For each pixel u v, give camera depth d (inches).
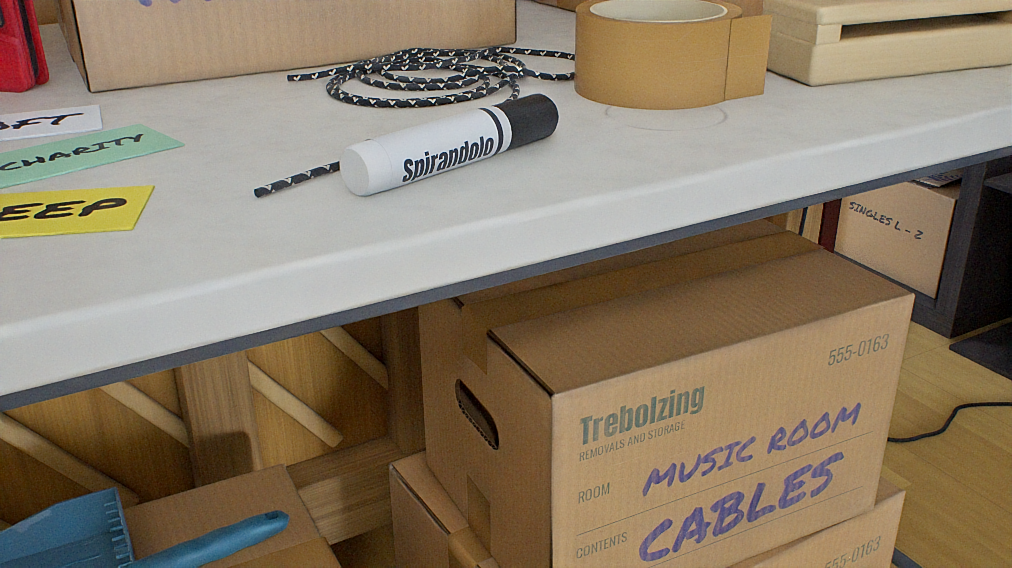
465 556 33.98
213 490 37.43
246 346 15.91
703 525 31.70
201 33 24.23
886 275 77.42
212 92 23.70
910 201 73.79
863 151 19.87
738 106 22.03
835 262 34.25
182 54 24.23
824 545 35.26
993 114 21.58
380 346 48.16
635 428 28.54
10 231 15.61
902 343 32.73
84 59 23.30
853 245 79.95
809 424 32.18
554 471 27.75
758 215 20.76
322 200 16.89
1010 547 51.16
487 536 33.70
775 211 20.98
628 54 21.52
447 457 35.97
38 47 24.09
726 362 29.19
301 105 22.53
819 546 35.10
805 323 30.23
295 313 14.79
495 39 27.90
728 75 22.17
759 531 33.22
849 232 80.03
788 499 33.27
